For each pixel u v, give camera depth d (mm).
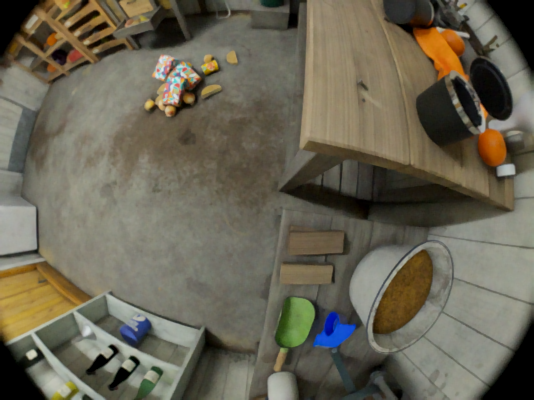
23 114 787
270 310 479
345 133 149
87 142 1021
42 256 961
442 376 174
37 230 977
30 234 844
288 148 799
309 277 455
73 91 1058
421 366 281
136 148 1014
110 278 966
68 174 1008
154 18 675
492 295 158
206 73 1007
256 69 1042
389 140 149
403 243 488
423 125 146
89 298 916
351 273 484
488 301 164
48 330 307
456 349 192
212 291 968
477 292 216
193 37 1066
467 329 193
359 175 793
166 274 972
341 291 481
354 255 487
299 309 477
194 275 973
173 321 954
